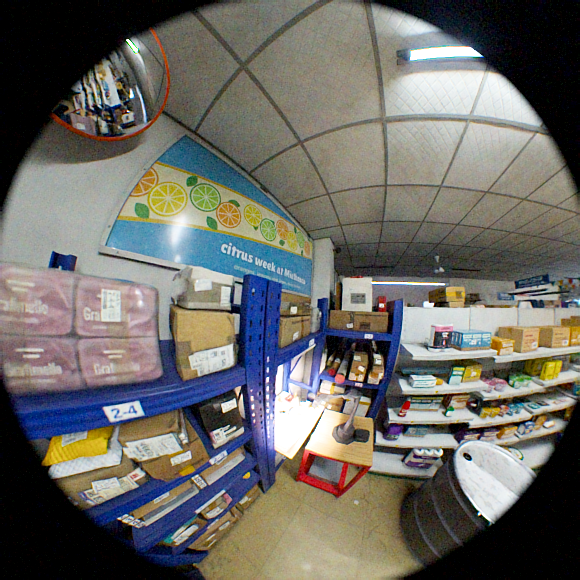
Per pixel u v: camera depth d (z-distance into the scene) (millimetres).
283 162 646
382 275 3451
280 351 536
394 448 429
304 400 915
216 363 267
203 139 298
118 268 187
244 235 826
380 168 516
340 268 3413
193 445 110
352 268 3270
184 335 207
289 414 775
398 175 500
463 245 737
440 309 671
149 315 148
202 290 266
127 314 102
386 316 950
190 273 238
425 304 2741
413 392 479
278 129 350
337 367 1207
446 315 621
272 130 355
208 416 199
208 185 490
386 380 781
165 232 361
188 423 165
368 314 1047
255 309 381
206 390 211
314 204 1165
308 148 502
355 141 367
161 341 323
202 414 188
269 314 440
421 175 378
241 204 754
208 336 260
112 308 72
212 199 548
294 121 292
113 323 73
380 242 1675
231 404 270
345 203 1062
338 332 1119
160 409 97
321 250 1916
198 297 257
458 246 829
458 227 566
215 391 234
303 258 1684
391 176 542
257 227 931
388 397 785
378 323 980
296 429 612
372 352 1054
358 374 951
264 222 996
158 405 97
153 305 159
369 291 1256
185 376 191
